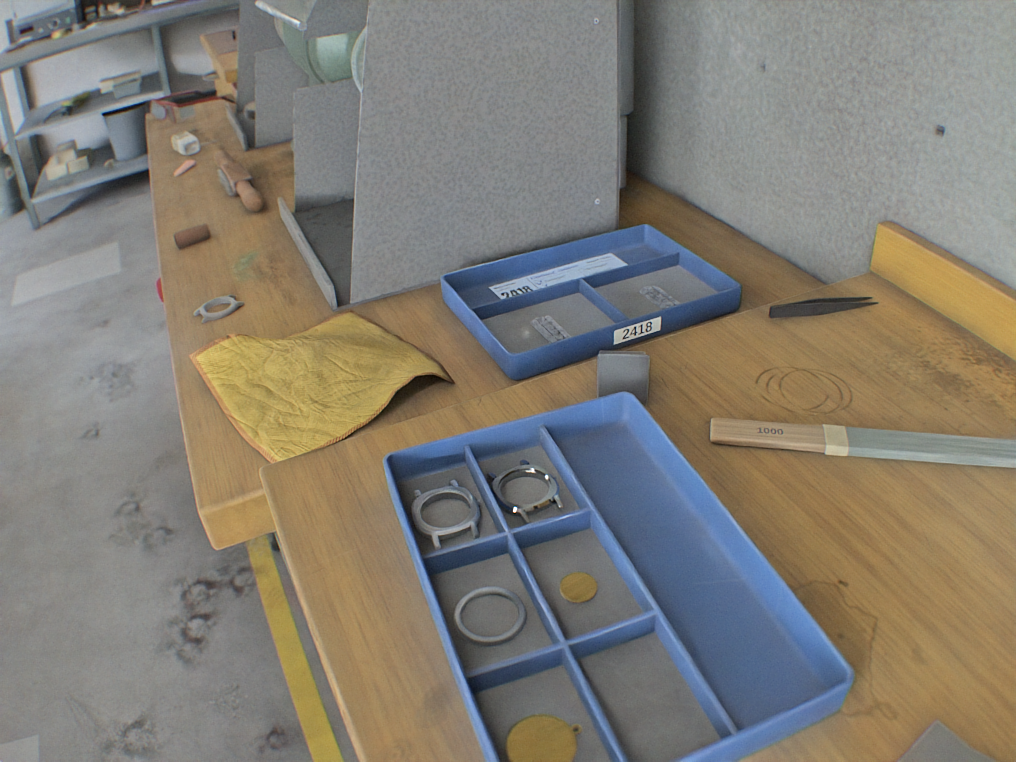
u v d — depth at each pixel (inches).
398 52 26.56
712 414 21.26
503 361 26.40
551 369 26.70
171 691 53.55
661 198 38.94
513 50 28.45
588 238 32.77
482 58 28.09
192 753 49.24
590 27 29.30
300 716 52.15
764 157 32.56
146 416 82.42
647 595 15.34
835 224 29.92
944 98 22.94
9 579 62.28
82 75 145.31
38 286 112.76
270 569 63.86
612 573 16.62
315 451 20.69
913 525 17.36
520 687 14.38
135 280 111.09
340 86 36.98
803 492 18.57
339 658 15.25
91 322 101.24
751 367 23.02
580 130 31.59
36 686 52.91
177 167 48.28
